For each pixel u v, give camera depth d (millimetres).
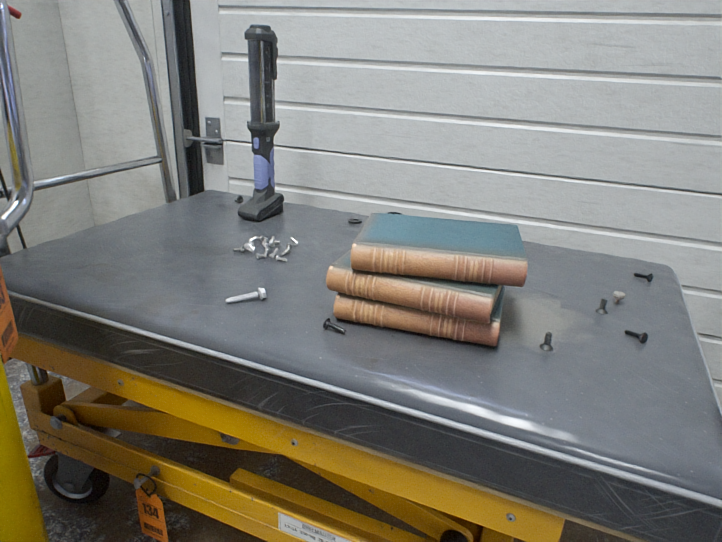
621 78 1001
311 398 584
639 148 1029
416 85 1133
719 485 444
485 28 1048
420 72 1121
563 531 1022
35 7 1379
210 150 1369
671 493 454
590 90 1023
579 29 993
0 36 565
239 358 610
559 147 1078
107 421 892
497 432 507
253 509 771
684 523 460
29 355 811
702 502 445
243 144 1333
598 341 648
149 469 842
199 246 893
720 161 990
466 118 1125
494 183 1149
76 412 920
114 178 1589
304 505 787
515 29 1030
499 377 565
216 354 618
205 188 1419
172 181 1192
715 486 444
